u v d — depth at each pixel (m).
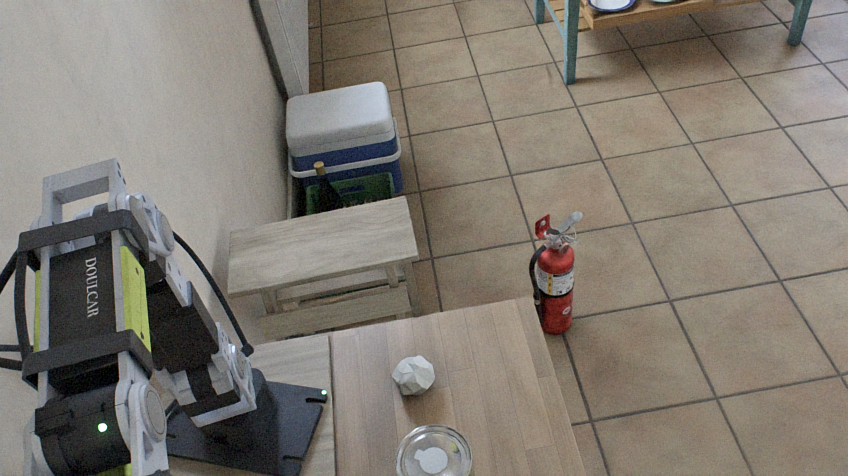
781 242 2.223
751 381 1.901
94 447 0.460
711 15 3.195
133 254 0.583
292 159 2.627
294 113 2.452
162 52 1.402
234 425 0.864
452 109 2.929
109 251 0.554
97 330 0.512
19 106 0.839
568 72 2.905
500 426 0.912
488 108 2.907
